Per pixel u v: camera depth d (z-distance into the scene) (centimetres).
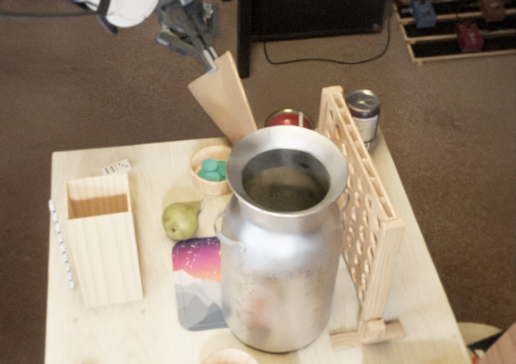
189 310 115.7
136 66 271.8
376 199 97.0
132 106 257.6
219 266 121.3
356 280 112.5
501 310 207.2
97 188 108.2
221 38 284.1
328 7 275.7
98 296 114.4
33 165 237.9
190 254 122.8
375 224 99.1
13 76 266.1
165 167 135.9
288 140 99.8
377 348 112.6
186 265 121.3
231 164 95.6
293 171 104.3
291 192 109.8
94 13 102.6
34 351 194.8
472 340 147.5
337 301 117.9
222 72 123.4
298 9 274.2
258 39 279.8
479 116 259.1
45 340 197.0
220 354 107.9
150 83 265.8
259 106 259.4
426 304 118.0
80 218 111.8
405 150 247.1
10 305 203.8
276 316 103.7
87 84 264.5
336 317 115.9
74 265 121.1
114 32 111.9
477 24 284.4
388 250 97.3
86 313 115.2
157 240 124.8
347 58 278.3
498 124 256.7
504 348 96.7
